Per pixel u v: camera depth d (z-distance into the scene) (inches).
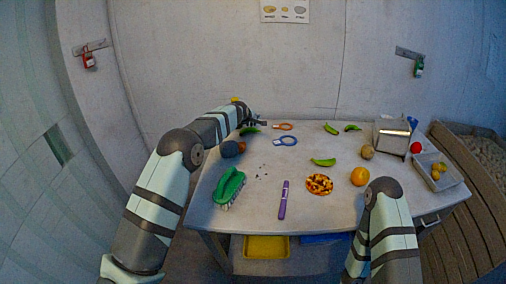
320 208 17.77
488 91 17.43
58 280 12.87
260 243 38.88
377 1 18.78
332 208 17.54
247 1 22.96
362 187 19.26
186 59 29.78
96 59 23.79
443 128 25.48
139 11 23.59
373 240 9.23
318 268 31.88
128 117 36.15
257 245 38.49
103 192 31.85
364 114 32.75
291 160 24.69
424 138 26.31
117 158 32.62
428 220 17.20
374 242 9.00
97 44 22.78
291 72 29.86
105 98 28.18
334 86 30.30
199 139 12.28
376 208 10.26
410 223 7.85
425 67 23.24
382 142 22.91
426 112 29.21
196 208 18.92
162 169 9.99
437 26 16.66
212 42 27.71
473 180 15.06
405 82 26.62
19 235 8.44
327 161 22.49
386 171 20.79
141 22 25.03
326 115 34.14
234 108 17.76
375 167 21.76
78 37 17.86
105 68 26.77
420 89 26.48
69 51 16.91
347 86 29.86
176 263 41.55
